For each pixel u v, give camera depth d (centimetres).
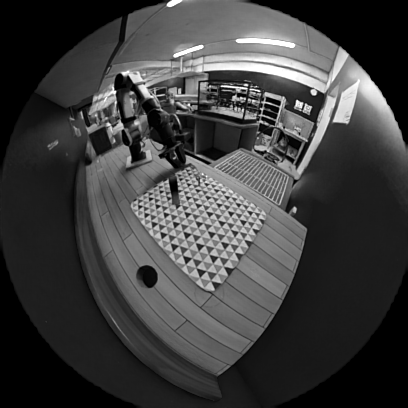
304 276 31.5
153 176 44.3
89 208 32.5
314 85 95.3
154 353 8.2
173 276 23.4
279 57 85.2
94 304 9.6
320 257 29.0
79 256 14.3
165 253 26.6
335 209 32.6
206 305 19.8
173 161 42.4
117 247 25.7
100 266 18.9
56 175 15.2
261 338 22.1
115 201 35.5
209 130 188.5
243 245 28.6
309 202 70.6
